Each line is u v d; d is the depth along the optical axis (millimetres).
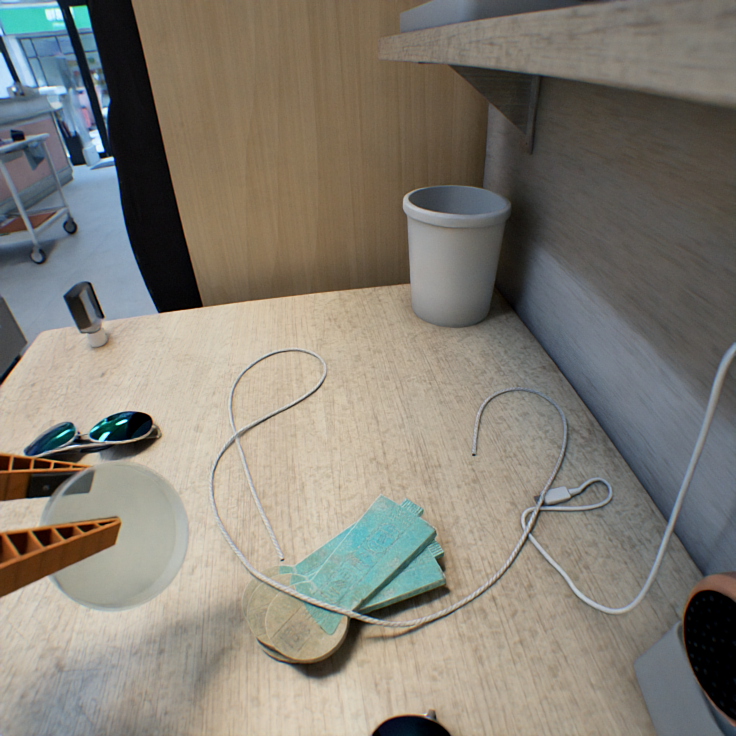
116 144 562
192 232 617
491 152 604
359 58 518
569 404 454
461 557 324
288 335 563
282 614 260
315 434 428
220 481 383
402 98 558
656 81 103
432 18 322
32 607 282
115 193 4341
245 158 570
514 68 177
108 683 246
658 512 344
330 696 247
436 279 531
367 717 237
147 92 525
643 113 307
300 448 414
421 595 301
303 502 366
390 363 514
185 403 464
